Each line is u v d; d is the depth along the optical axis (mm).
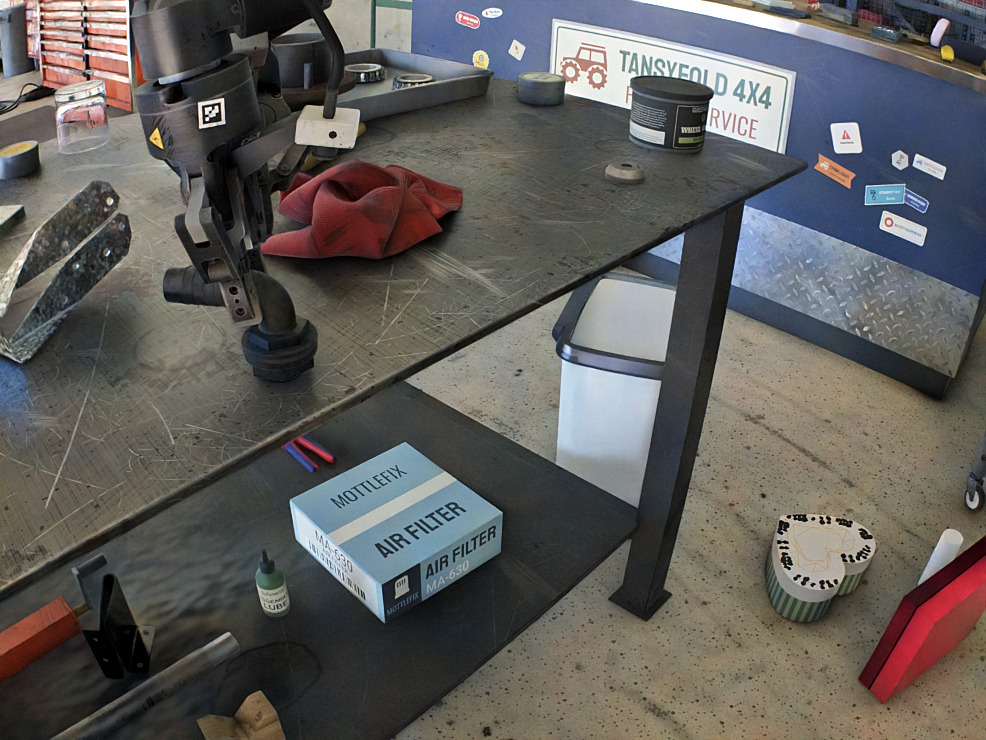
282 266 716
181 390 546
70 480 455
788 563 1474
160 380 555
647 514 1387
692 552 1636
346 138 473
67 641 1076
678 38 2243
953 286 1979
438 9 2782
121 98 4038
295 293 673
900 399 2151
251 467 1481
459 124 1117
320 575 1267
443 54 2857
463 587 1267
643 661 1393
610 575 1577
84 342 593
